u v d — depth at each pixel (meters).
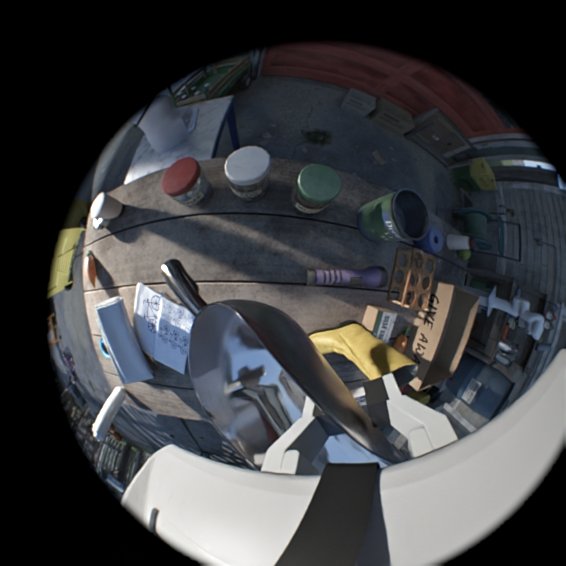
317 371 0.072
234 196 0.264
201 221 0.258
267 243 0.321
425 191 1.226
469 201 1.414
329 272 0.351
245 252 0.313
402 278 0.454
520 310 0.693
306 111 0.672
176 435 1.194
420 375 0.475
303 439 0.055
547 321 0.645
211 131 0.214
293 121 0.700
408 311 0.502
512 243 1.050
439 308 0.426
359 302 0.433
